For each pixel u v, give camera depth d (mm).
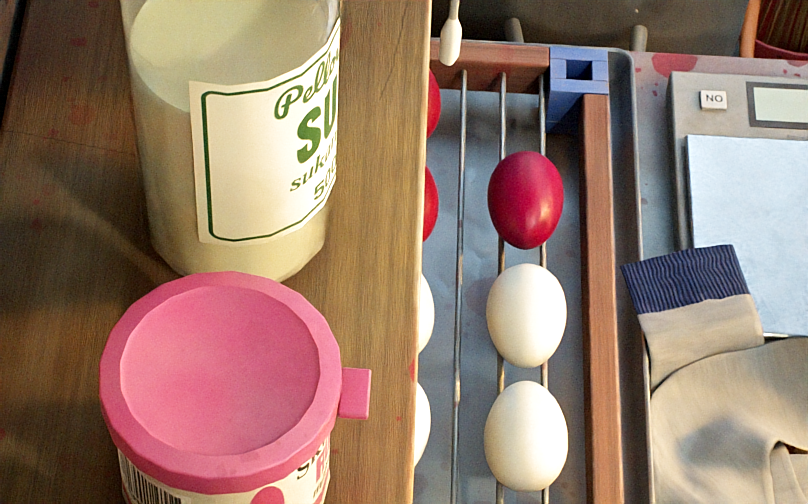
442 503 1041
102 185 730
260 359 611
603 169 1130
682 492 1040
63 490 653
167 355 610
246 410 599
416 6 792
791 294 1099
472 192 1168
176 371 607
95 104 753
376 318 700
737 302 1088
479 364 1095
